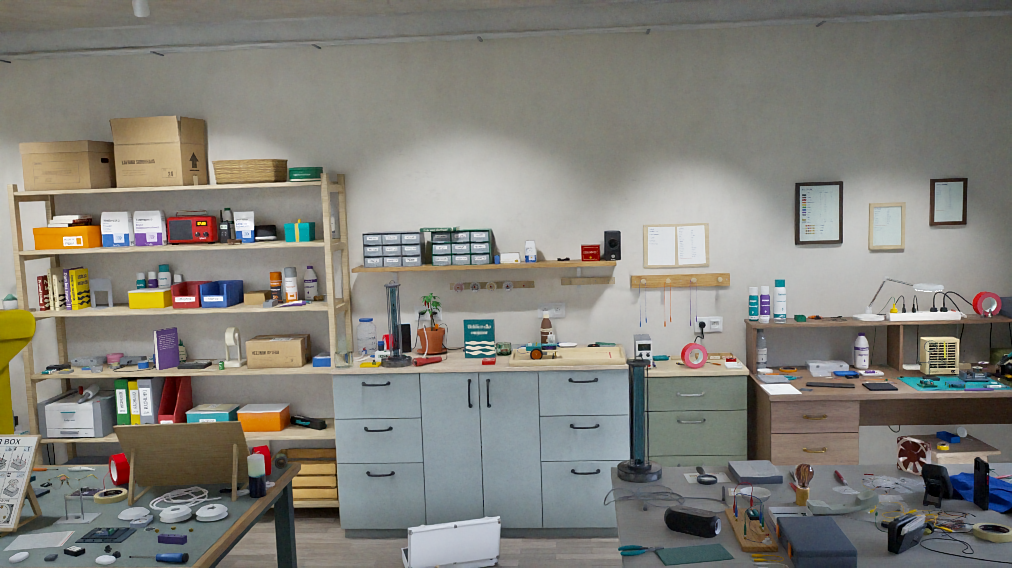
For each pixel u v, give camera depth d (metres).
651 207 4.928
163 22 4.865
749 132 4.848
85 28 4.939
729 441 4.646
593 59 4.862
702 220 4.917
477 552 4.190
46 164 4.783
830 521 2.586
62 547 2.761
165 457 3.198
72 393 5.177
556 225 4.975
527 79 4.898
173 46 5.012
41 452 4.969
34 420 4.913
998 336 4.876
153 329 5.197
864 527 2.682
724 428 4.640
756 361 4.861
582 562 4.276
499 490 4.553
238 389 5.202
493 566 4.265
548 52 4.874
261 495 3.155
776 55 4.793
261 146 5.040
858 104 4.792
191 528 2.859
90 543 2.785
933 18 4.670
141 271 5.164
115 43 5.015
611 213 4.947
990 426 4.933
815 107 4.809
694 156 4.882
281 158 5.040
